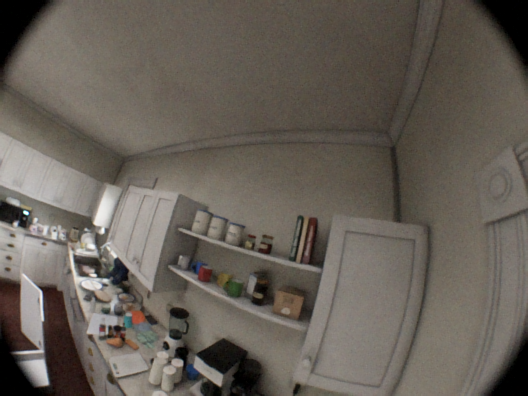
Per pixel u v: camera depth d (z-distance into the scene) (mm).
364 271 509
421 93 462
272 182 1156
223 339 820
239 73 777
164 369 538
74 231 1757
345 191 938
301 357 463
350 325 456
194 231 1043
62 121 1443
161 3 367
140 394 383
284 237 988
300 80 746
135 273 967
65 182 1591
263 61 679
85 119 1400
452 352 160
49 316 796
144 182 1935
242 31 530
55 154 1480
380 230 527
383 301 442
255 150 1325
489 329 93
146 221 1095
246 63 706
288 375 663
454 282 254
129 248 1109
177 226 1038
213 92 949
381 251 507
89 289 947
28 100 790
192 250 1183
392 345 365
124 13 365
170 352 770
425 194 500
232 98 982
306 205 1005
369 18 342
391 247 496
